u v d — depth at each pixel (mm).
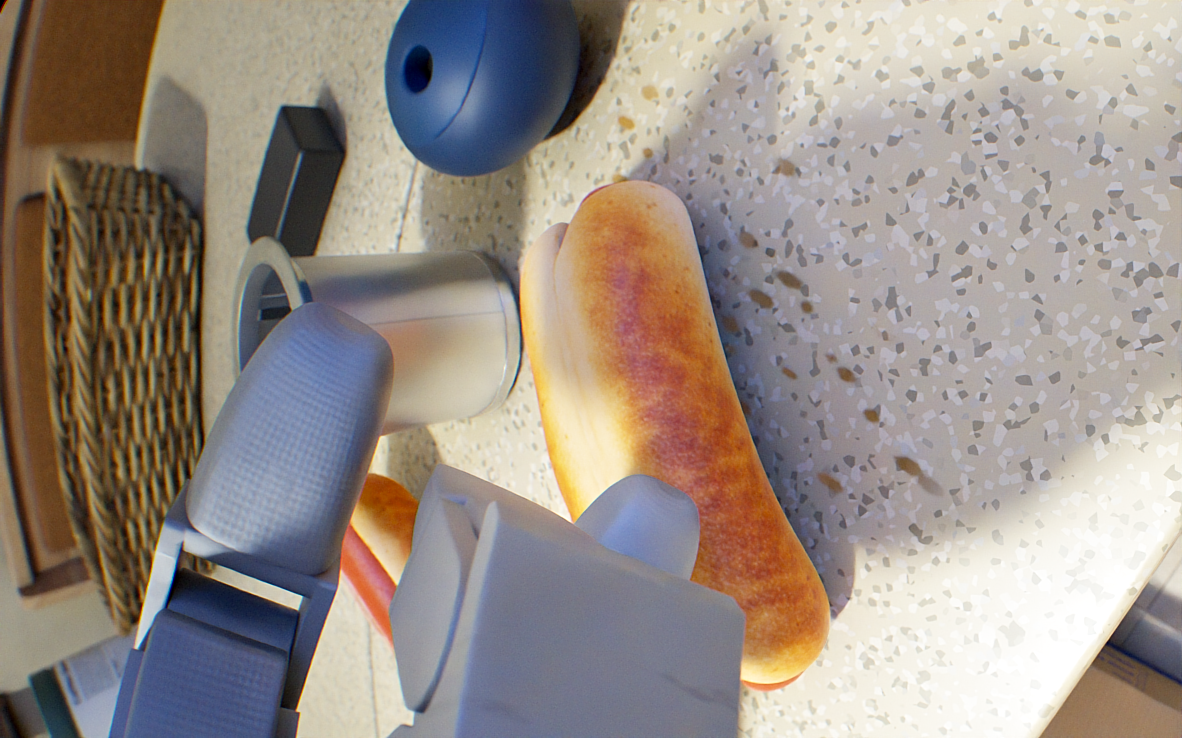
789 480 165
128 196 165
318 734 297
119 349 177
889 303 147
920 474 157
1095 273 137
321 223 181
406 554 178
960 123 133
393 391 135
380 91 160
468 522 57
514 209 161
